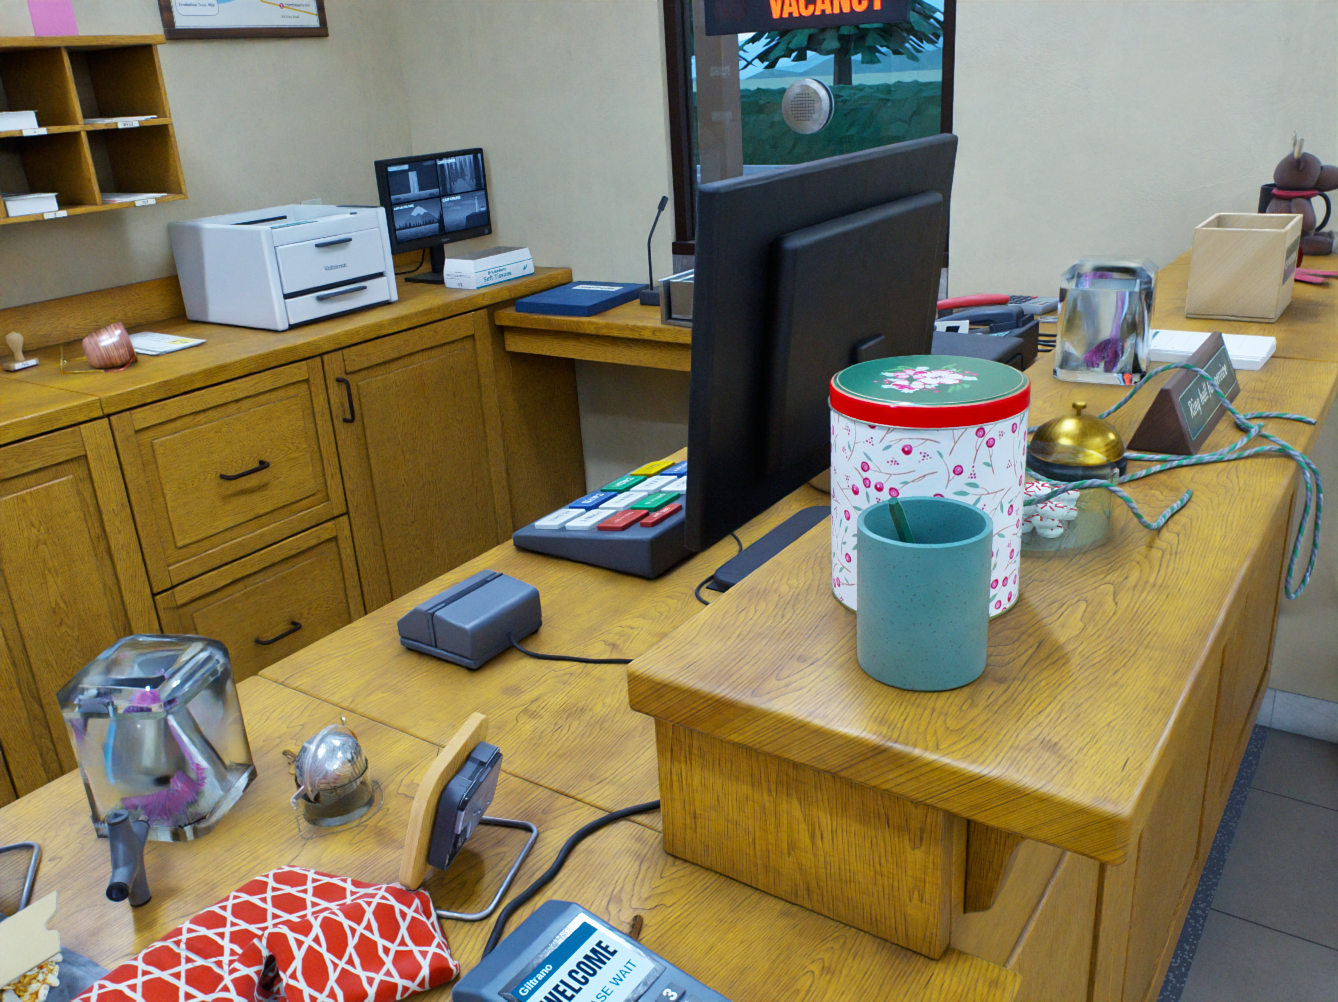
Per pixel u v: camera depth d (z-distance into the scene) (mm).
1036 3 2261
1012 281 2473
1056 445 976
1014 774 593
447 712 979
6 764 2072
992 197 2438
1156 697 654
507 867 783
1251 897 1988
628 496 1329
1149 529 861
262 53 2901
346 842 819
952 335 1605
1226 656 1700
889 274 1118
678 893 748
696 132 15567
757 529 1322
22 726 2077
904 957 684
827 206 1021
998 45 2328
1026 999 924
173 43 2702
